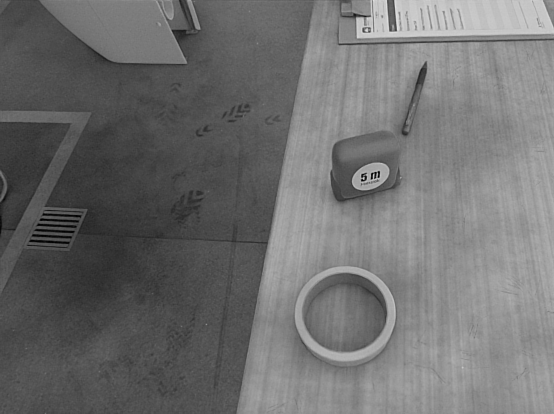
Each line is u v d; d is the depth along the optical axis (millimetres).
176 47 1671
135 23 1573
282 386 325
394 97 475
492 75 487
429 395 317
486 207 398
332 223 395
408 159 430
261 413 315
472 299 354
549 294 353
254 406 318
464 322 344
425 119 456
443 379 323
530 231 383
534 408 310
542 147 431
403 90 480
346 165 353
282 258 379
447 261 372
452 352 333
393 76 492
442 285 361
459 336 339
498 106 462
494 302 352
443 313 349
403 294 358
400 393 319
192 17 1817
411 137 444
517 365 326
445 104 466
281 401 319
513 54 504
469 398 315
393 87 483
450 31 523
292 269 373
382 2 558
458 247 378
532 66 492
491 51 508
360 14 540
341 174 364
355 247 382
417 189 411
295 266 375
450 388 319
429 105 467
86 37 1663
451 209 398
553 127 444
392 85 484
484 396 315
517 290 356
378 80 489
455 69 494
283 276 370
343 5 548
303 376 328
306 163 432
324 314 352
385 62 505
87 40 1681
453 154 431
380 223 393
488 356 330
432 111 462
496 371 324
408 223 392
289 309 355
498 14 536
